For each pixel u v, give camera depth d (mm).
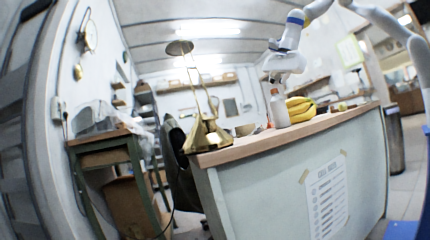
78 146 594
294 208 371
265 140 351
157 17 2048
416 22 857
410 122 2059
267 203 348
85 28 689
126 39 2262
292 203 371
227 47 3650
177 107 3935
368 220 509
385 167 612
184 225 1312
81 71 776
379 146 595
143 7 1732
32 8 324
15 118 336
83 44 823
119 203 807
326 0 489
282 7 2428
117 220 773
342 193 444
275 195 358
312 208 390
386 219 563
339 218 428
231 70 4596
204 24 2587
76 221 445
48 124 439
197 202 797
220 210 298
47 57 434
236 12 2430
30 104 401
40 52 435
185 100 4029
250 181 343
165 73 3952
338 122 452
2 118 269
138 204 856
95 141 637
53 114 472
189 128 3957
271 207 350
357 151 504
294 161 390
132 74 2894
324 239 394
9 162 272
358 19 1715
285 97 5034
